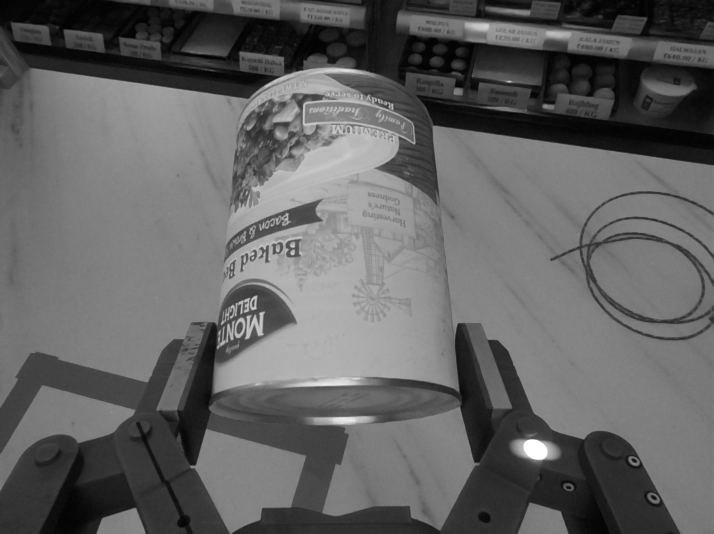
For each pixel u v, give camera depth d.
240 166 0.166
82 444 0.120
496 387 0.135
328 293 0.131
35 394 0.563
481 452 0.138
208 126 0.781
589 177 0.689
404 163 0.157
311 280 0.132
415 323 0.135
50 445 0.112
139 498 0.099
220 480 0.505
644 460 0.496
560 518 0.473
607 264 0.615
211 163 0.739
